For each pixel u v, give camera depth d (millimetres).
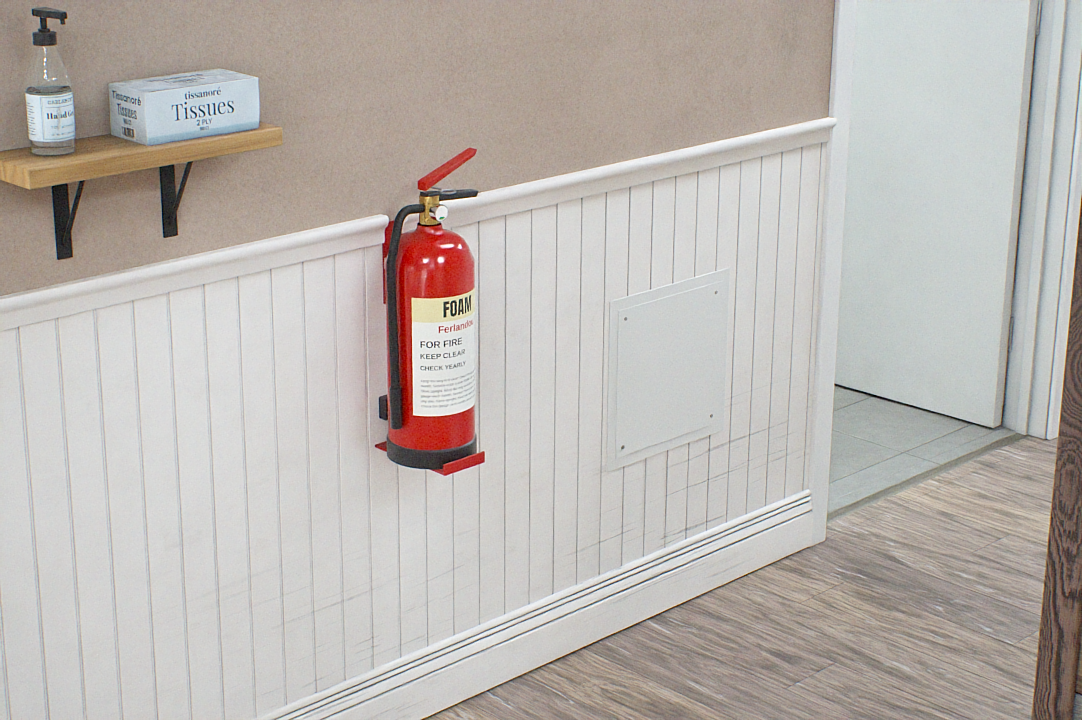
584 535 3772
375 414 3315
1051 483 4664
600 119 3535
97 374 2905
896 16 4922
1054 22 4658
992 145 4813
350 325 3230
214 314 3029
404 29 3165
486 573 3602
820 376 4175
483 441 3515
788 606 4015
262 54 2980
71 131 2678
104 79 2797
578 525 3753
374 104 3157
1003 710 3606
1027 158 4804
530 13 3353
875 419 5074
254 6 2949
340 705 3400
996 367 4947
